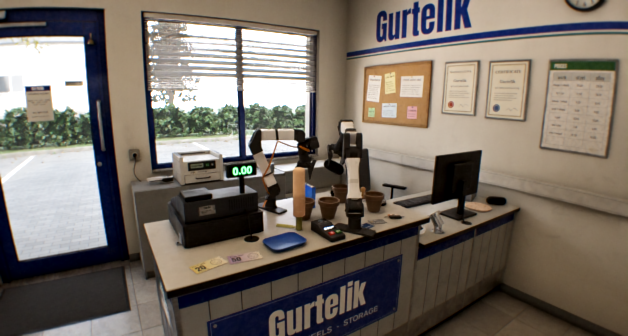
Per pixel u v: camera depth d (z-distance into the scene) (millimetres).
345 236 1464
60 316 2164
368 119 3714
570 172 2066
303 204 1486
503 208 2371
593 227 1966
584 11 1816
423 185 3180
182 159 2713
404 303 1845
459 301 2214
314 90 3856
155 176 3029
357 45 3739
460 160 2175
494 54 2423
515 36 2262
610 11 1694
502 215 2247
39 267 2655
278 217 1693
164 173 3068
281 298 1348
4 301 2239
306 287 1414
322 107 3894
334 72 3888
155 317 2257
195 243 1340
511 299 2468
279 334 1382
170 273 1132
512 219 2427
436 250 1910
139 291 2566
